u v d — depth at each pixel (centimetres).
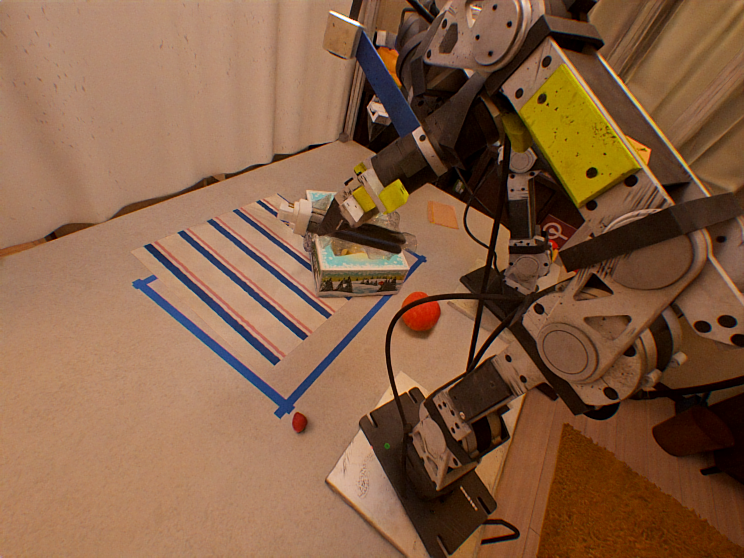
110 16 53.3
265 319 62.6
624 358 20.2
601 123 18.6
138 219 72.1
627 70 128.8
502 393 28.9
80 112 57.0
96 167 63.3
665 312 21.9
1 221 56.6
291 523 42.6
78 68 54.2
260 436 48.7
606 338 20.2
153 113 66.4
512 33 21.7
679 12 112.7
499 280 73.5
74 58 53.1
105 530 37.9
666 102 125.7
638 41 117.4
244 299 64.5
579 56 22.3
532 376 26.4
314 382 56.5
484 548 109.7
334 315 67.5
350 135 125.1
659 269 17.1
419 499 45.9
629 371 20.1
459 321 75.2
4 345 48.5
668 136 75.8
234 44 72.6
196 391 50.8
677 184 19.7
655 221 16.7
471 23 25.2
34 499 38.2
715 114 121.8
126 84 60.5
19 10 44.4
